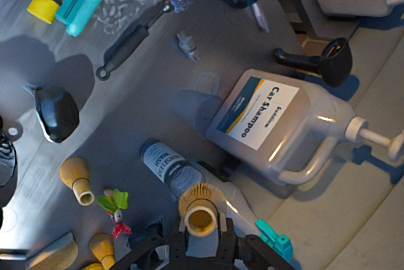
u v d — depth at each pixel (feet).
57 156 1.551
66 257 1.912
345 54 1.112
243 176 1.910
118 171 1.761
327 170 1.406
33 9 0.973
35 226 1.778
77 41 1.218
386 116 1.177
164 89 1.534
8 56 1.148
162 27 1.306
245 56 1.568
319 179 1.434
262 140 1.372
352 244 1.167
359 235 1.151
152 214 2.097
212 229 0.717
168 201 2.078
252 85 1.523
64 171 1.624
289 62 1.535
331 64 1.163
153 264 0.700
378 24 1.294
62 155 1.559
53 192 1.680
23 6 1.036
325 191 1.387
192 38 1.318
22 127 1.379
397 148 0.859
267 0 1.370
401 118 1.107
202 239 2.023
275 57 1.608
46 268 1.912
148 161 1.621
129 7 1.193
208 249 1.954
